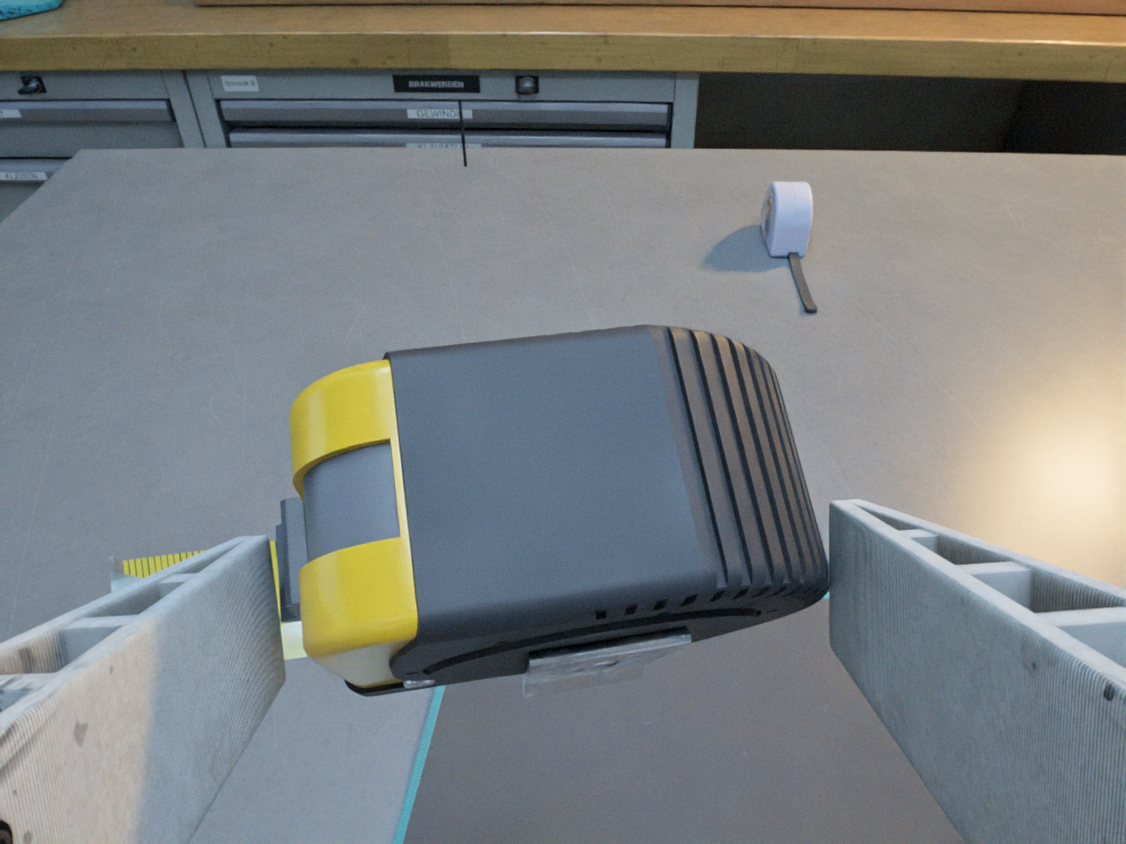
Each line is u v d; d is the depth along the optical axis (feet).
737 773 1.385
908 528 0.332
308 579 0.303
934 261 2.572
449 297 2.461
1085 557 1.715
